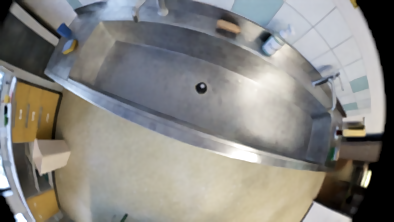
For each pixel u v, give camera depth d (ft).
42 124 2.327
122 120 3.390
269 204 2.958
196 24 1.245
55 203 2.157
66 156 2.924
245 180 3.159
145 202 3.031
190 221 2.932
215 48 1.428
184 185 3.150
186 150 3.299
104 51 1.736
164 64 1.782
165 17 1.262
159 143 3.318
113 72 1.765
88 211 2.774
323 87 1.123
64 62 1.199
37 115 2.023
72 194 2.851
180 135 1.076
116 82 1.741
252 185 3.125
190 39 1.422
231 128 1.663
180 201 3.064
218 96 1.722
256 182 3.137
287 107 1.715
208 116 1.683
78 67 1.302
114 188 3.065
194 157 3.273
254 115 1.690
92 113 3.403
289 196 2.952
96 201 2.918
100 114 3.403
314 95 1.156
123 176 3.147
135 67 1.775
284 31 0.790
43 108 2.332
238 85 1.750
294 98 1.557
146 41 1.725
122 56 1.805
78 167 3.101
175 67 1.776
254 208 2.966
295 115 1.696
